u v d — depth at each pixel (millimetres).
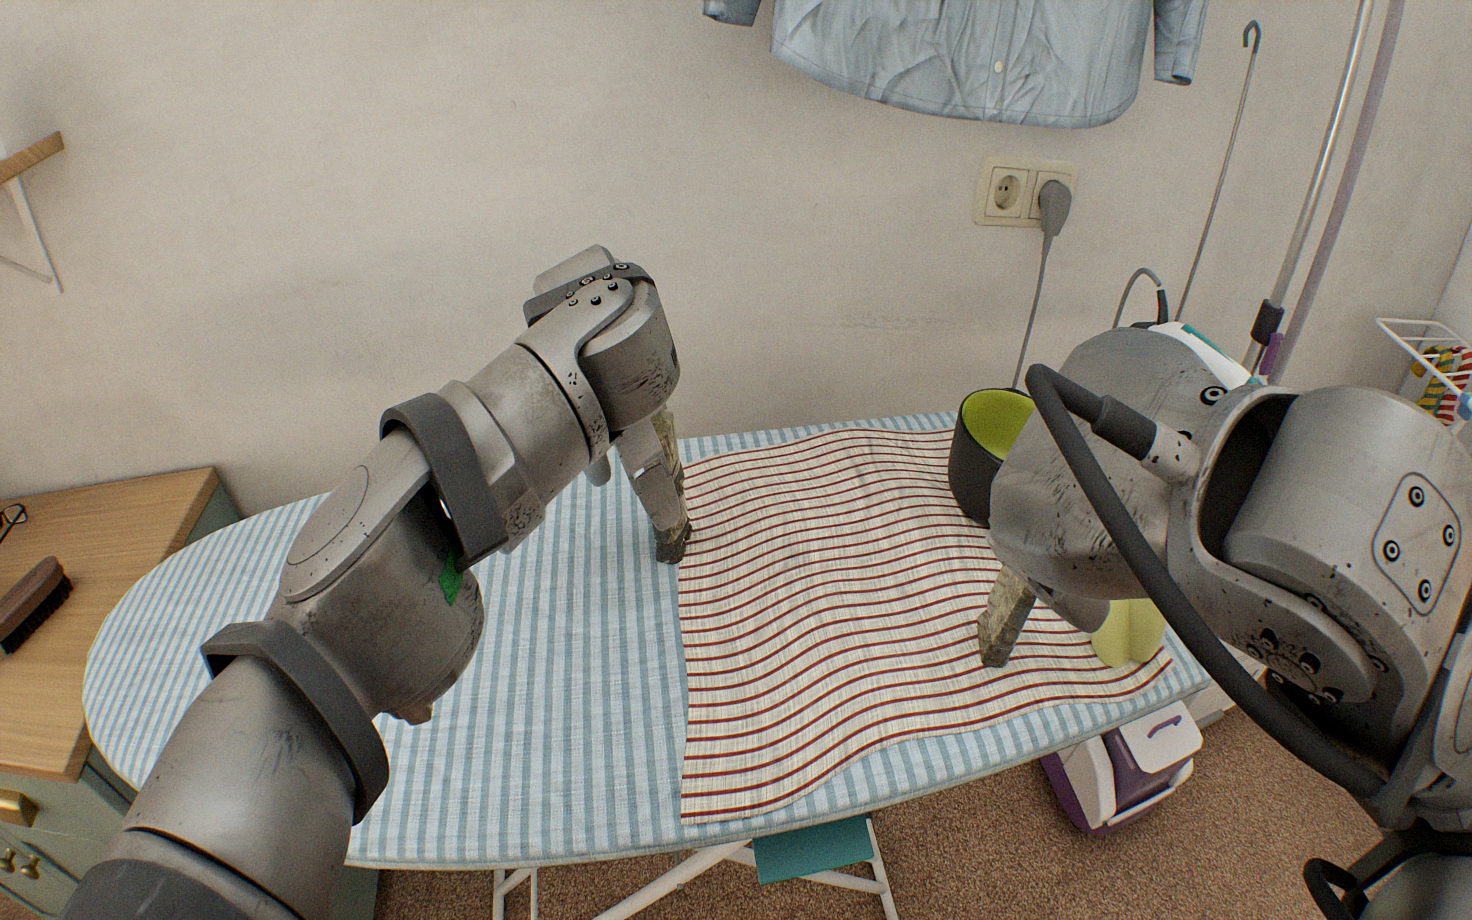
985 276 748
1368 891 874
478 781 354
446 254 601
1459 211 840
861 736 389
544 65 520
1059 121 536
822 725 395
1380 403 83
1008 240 724
